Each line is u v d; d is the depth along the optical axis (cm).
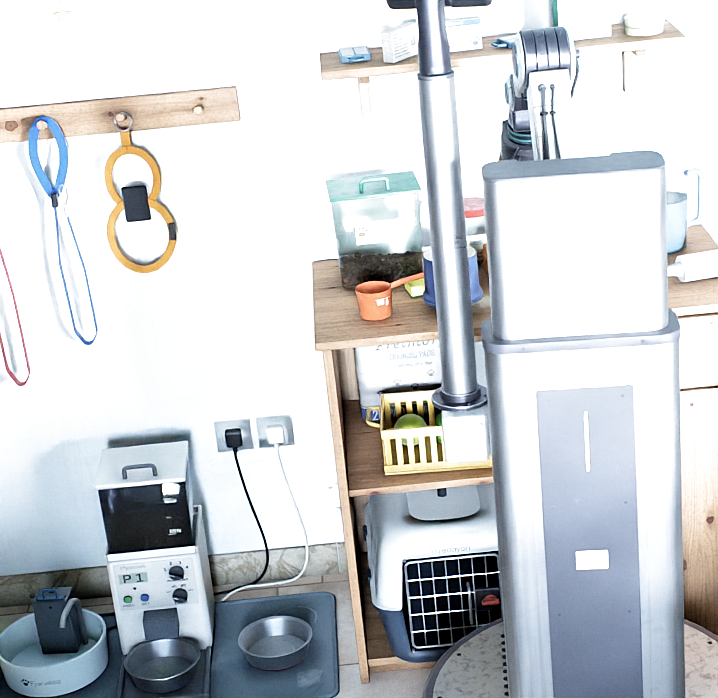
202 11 305.8
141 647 327.0
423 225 325.7
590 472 226.7
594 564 233.0
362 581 343.3
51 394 337.8
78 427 341.3
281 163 318.9
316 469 348.0
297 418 342.7
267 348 335.5
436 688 273.4
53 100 311.7
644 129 319.3
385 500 316.3
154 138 315.7
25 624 337.3
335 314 297.9
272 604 347.9
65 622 324.7
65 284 321.3
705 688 266.8
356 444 318.9
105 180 314.7
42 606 330.1
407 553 301.8
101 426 341.4
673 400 222.4
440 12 214.3
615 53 312.6
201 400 339.9
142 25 306.4
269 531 353.9
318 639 333.6
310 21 307.4
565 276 216.1
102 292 328.7
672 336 217.9
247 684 321.0
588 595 235.3
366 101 312.3
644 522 230.0
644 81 315.2
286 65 310.8
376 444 318.1
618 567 233.1
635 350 218.6
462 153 319.7
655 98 316.7
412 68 294.8
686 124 319.2
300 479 348.9
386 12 307.4
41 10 304.4
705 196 325.7
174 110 311.6
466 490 315.6
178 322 332.2
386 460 304.1
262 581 358.1
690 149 321.4
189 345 334.5
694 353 289.1
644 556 232.4
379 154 319.0
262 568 356.7
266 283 329.5
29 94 311.0
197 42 308.2
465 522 304.1
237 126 315.4
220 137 316.2
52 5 304.1
